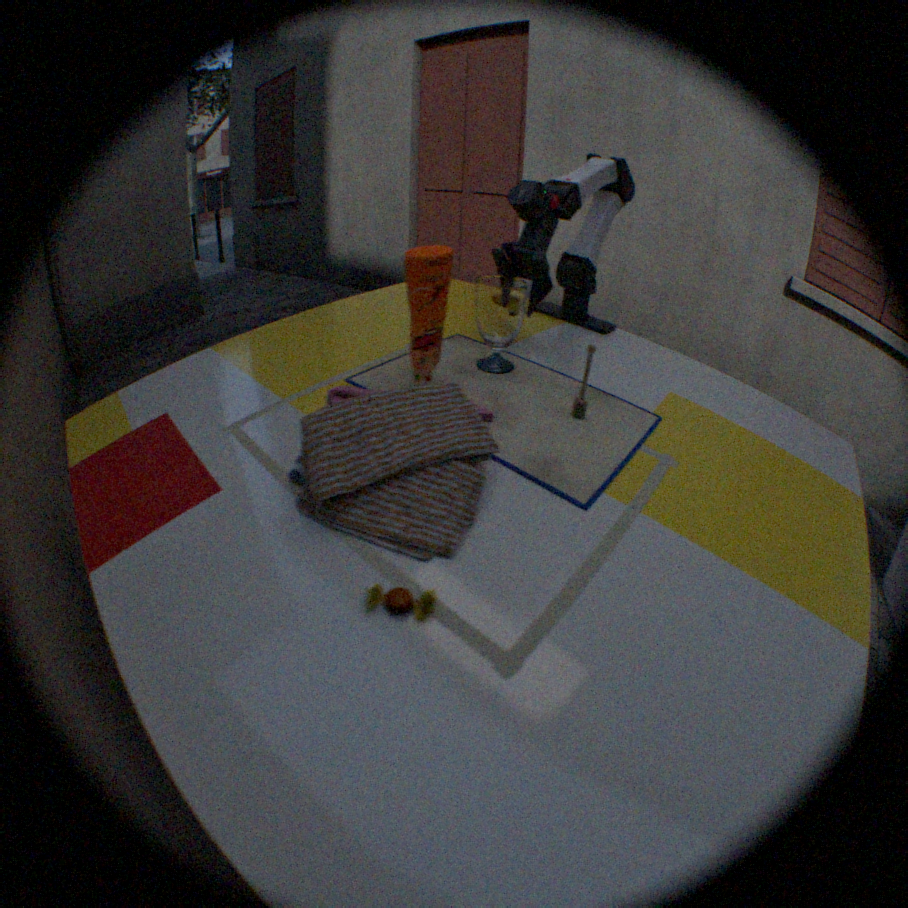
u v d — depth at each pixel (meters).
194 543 0.397
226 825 0.191
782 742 0.230
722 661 0.307
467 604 0.364
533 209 0.648
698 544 0.419
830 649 0.292
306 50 2.469
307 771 0.239
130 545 0.383
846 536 0.418
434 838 0.208
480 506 0.460
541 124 1.925
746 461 0.545
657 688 0.295
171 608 0.331
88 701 0.314
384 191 2.946
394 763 0.252
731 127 1.257
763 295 1.654
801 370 1.673
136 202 2.301
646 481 0.500
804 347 1.607
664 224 1.840
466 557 0.406
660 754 0.249
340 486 0.412
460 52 1.927
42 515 0.508
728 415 0.650
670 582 0.381
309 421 0.428
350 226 3.385
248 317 3.209
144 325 2.948
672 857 0.177
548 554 0.410
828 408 1.629
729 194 1.496
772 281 1.580
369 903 0.163
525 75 1.823
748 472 0.524
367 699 0.291
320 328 0.861
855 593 0.341
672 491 0.487
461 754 0.260
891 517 1.477
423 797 0.232
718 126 1.302
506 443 0.545
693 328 2.035
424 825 0.215
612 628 0.344
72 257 2.065
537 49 1.591
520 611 0.360
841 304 1.305
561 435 0.564
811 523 0.441
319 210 3.535
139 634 0.302
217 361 0.746
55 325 1.903
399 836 0.208
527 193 0.633
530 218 0.669
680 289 1.977
